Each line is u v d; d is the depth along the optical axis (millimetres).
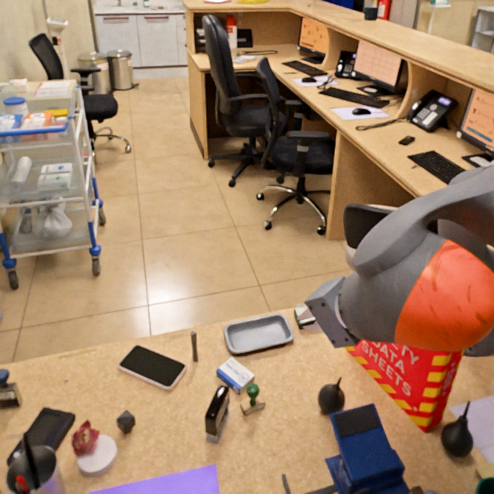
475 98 2102
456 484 846
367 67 3054
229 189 3435
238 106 3217
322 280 2540
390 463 823
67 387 1005
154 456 876
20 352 2048
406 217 542
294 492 826
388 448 843
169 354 1092
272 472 856
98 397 985
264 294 2427
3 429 916
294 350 1113
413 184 1900
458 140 2344
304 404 984
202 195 3344
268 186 3198
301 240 2874
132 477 841
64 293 2392
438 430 940
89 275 2524
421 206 550
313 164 2749
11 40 3542
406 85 2980
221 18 4126
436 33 6398
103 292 2407
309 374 1052
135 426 929
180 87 5743
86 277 2509
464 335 487
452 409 982
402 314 511
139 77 6019
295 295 2426
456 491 835
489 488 779
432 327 496
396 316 517
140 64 5927
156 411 960
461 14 6373
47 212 2451
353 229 1673
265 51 4089
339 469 823
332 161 2780
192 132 4407
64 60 4728
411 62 2460
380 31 2832
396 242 518
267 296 2414
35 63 4352
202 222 3026
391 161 2096
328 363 1081
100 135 3893
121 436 910
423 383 899
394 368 969
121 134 4331
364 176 2727
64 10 5142
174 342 1125
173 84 5853
